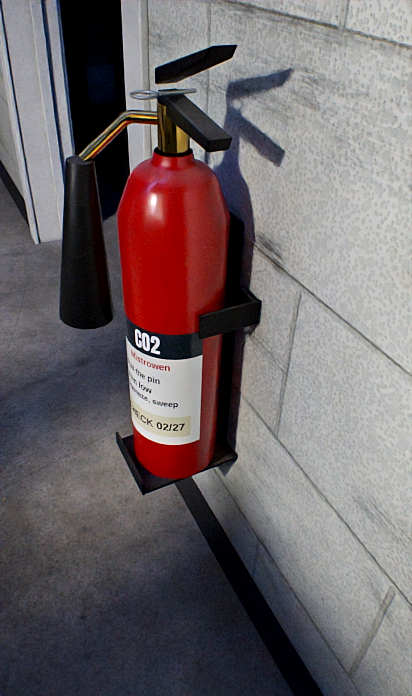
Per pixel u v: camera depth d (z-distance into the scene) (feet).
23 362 4.460
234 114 1.749
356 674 2.001
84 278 1.808
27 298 5.195
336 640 2.076
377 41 1.158
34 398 4.136
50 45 5.002
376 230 1.315
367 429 1.554
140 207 1.631
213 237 1.686
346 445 1.671
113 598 2.956
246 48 1.594
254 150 1.699
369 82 1.211
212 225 1.667
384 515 1.591
